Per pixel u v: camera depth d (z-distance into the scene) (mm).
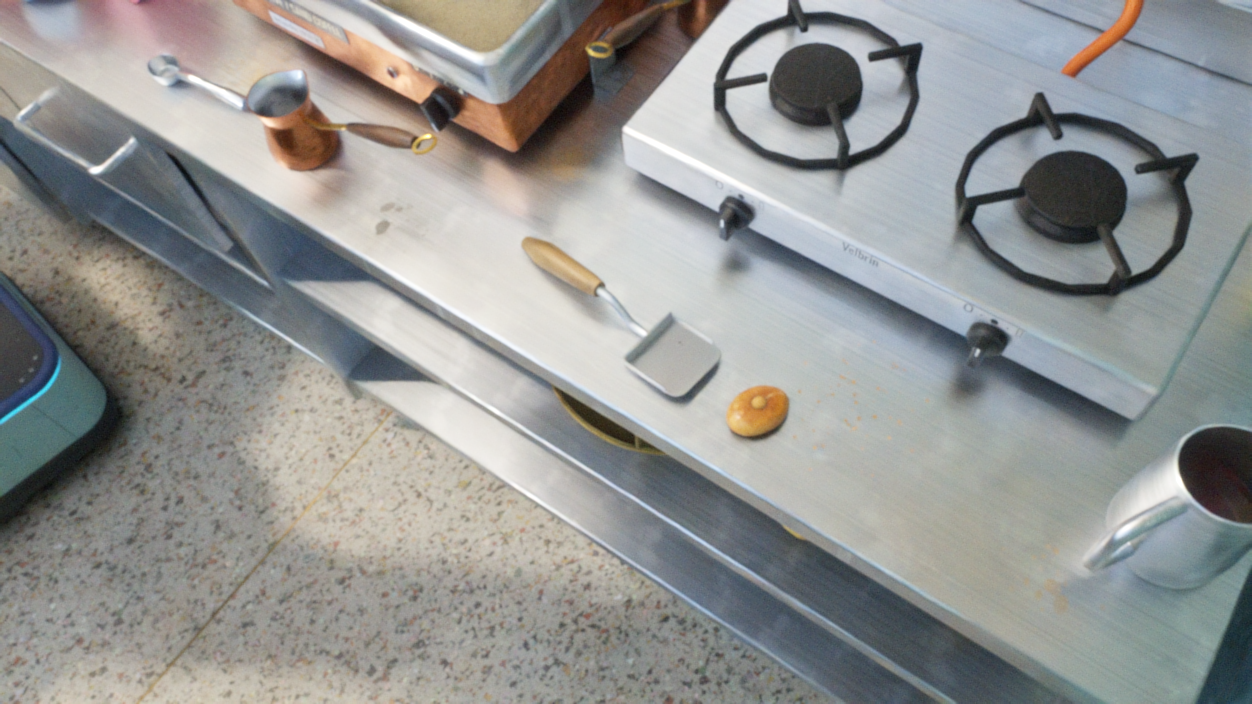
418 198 1067
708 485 1302
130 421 1993
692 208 1039
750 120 987
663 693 1691
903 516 875
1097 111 964
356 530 1858
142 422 1990
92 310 2118
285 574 1829
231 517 1886
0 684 1775
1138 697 798
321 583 1816
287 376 2017
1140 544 807
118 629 1804
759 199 945
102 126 1272
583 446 1339
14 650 1800
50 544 1886
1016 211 919
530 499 1664
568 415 1361
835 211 932
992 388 925
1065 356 860
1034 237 905
